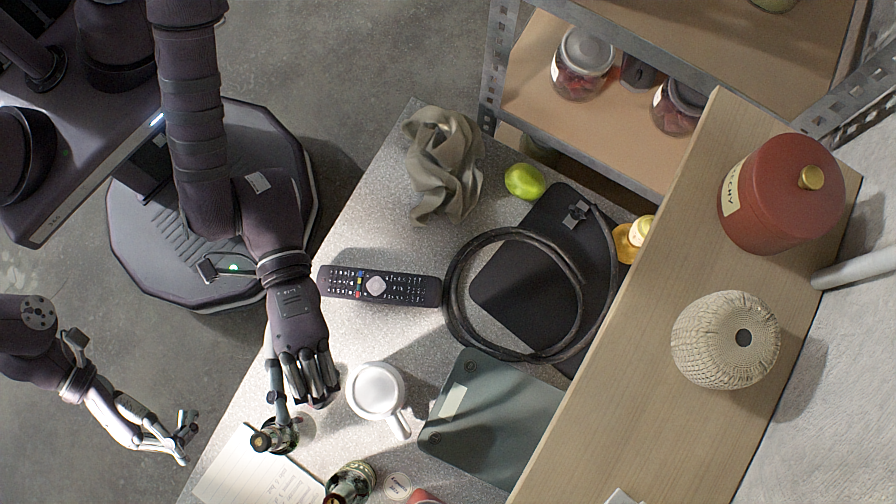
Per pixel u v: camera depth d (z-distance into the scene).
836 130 0.660
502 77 0.917
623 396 0.507
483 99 1.022
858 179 0.540
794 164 0.461
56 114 0.958
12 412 1.843
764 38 0.662
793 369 0.511
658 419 0.503
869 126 0.573
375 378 0.906
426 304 1.019
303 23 2.078
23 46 0.866
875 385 0.379
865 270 0.440
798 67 0.655
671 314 0.519
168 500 1.798
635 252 1.049
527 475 0.496
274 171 0.752
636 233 0.945
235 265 1.666
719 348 0.443
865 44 0.668
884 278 0.431
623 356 0.513
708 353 0.444
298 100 2.026
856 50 0.692
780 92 0.649
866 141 0.567
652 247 0.529
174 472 1.814
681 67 0.667
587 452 0.499
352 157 1.989
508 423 0.988
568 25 1.056
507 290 1.041
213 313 1.800
